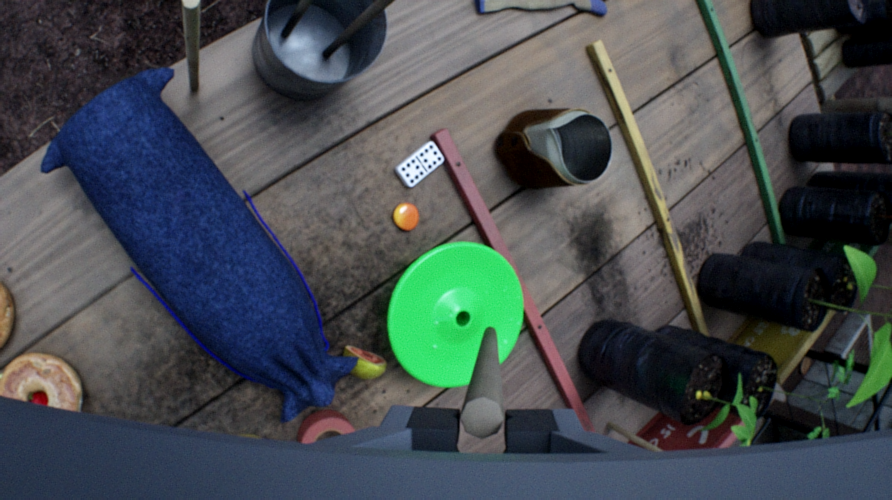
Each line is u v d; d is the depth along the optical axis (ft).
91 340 1.552
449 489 0.183
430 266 1.755
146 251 1.361
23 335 1.457
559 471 0.196
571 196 2.219
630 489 0.177
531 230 2.158
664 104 2.384
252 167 1.710
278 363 1.564
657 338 2.032
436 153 1.919
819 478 0.166
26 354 1.409
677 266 2.471
